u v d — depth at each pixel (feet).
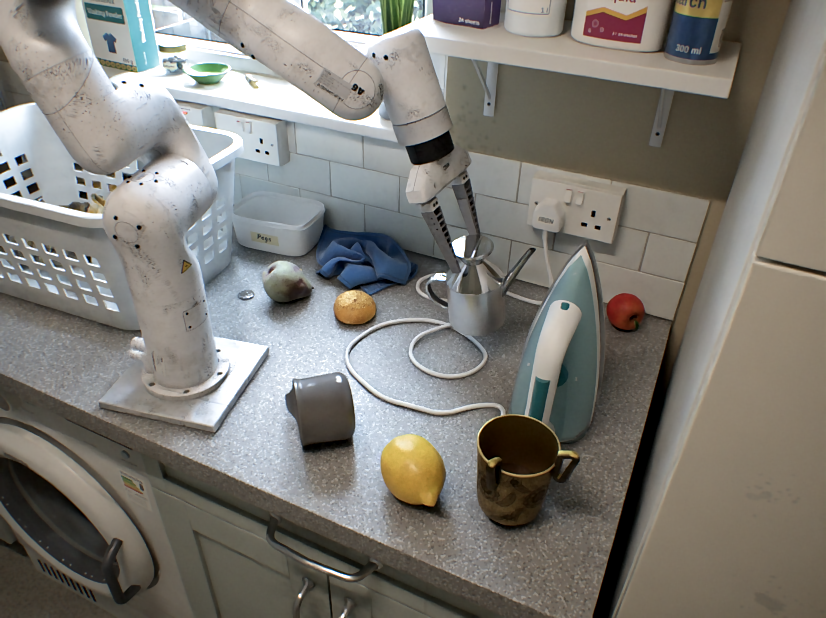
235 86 4.403
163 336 2.908
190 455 2.861
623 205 3.508
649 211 3.463
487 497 2.495
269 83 4.468
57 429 3.718
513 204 3.794
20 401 3.730
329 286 3.955
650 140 3.279
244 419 3.045
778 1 2.757
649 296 3.719
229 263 4.142
